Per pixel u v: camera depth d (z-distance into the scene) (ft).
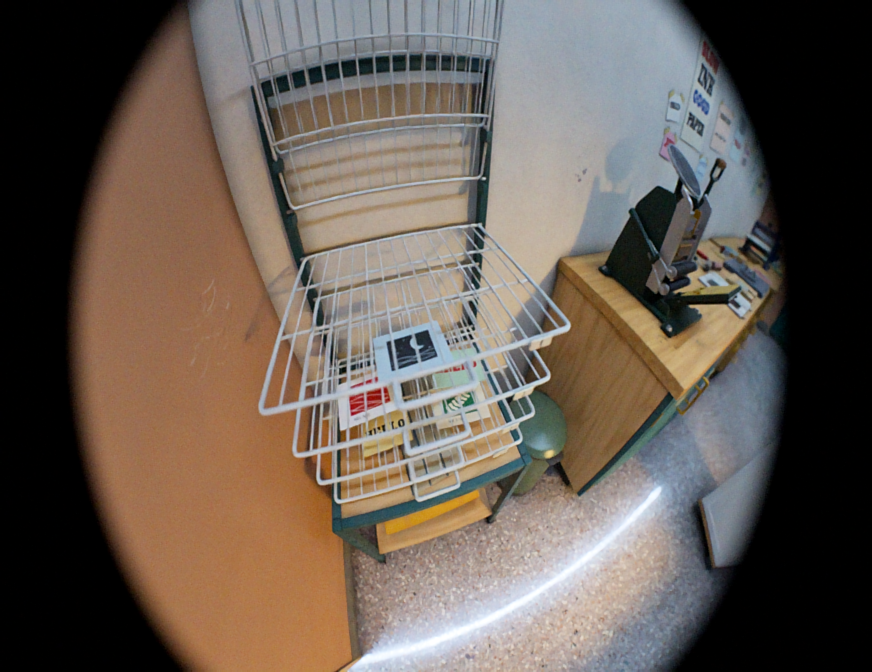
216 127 1.128
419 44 1.255
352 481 1.751
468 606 2.319
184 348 0.882
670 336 1.648
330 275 2.024
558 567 2.469
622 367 1.968
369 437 1.095
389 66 1.203
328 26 1.055
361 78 1.294
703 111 1.804
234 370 1.297
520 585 2.408
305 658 1.112
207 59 0.878
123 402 0.497
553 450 2.382
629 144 1.985
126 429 0.490
